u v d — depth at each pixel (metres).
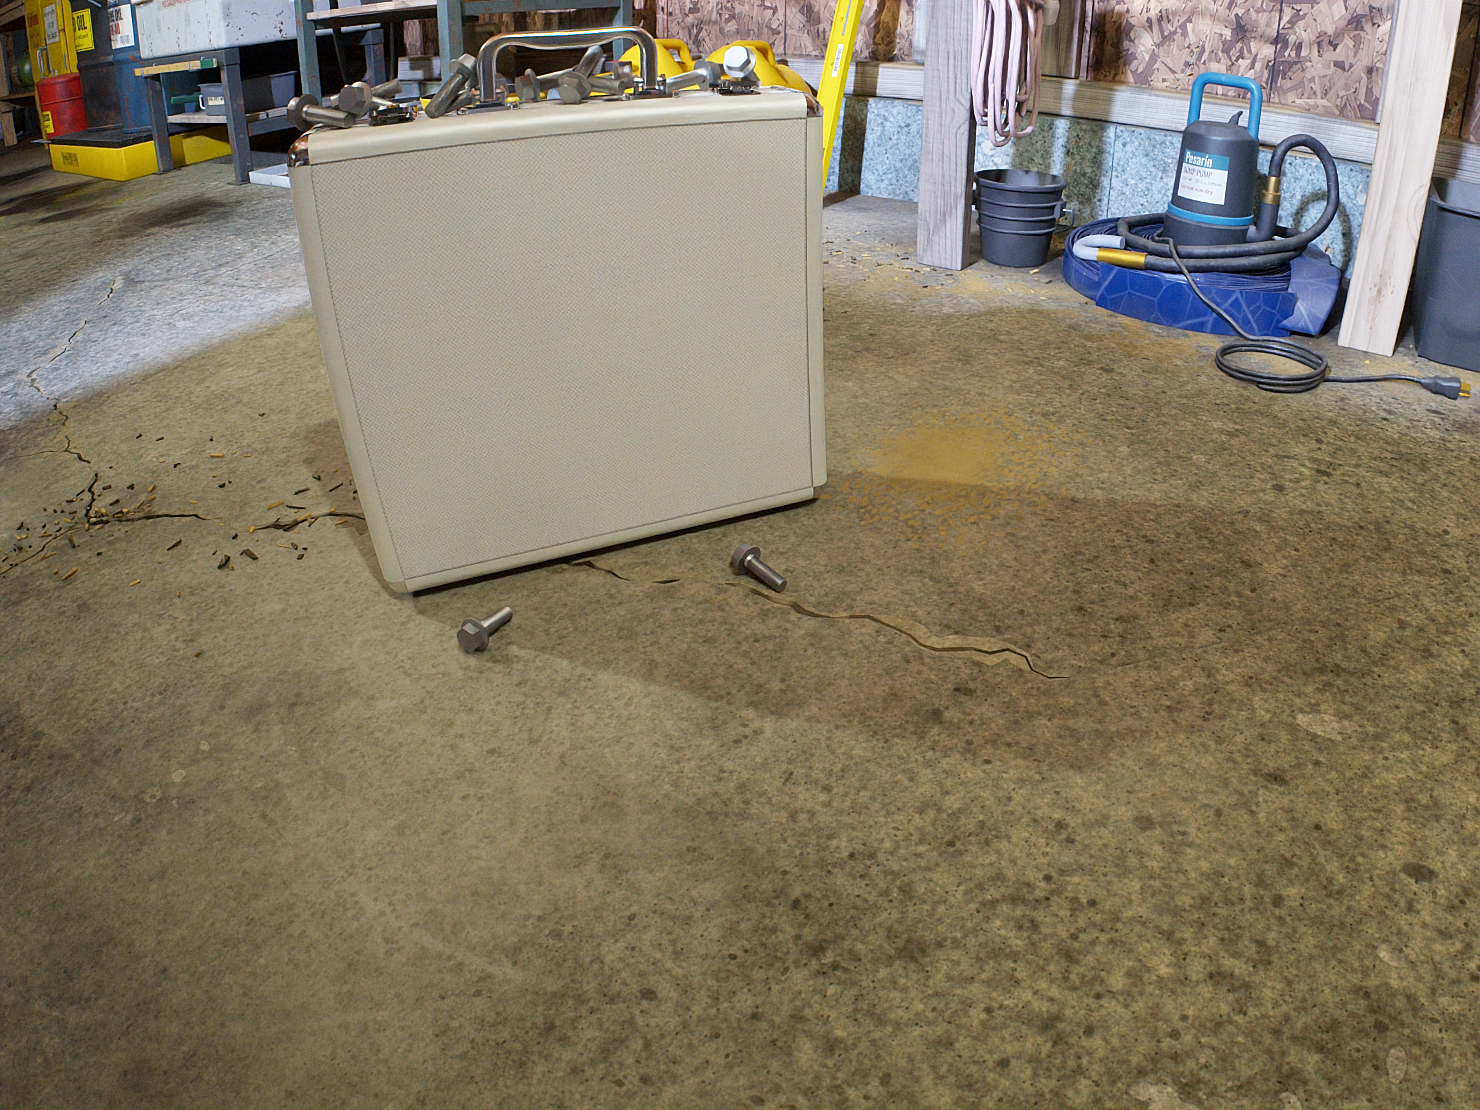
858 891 0.462
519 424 0.626
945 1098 0.357
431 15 2.150
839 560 0.751
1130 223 1.630
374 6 1.674
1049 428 1.015
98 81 2.463
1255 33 1.741
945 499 0.857
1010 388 1.108
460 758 0.500
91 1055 0.255
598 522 0.696
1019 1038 0.389
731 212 0.660
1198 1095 0.365
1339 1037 0.392
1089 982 0.421
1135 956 0.437
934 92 1.435
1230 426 1.059
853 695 0.606
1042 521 0.836
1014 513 0.845
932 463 0.915
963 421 1.014
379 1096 0.299
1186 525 0.849
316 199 0.480
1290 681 0.653
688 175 0.629
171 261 1.412
